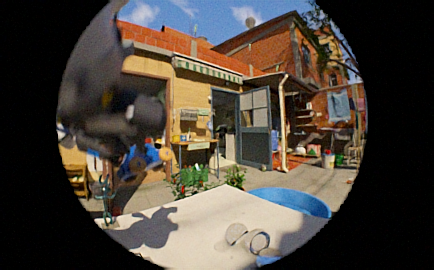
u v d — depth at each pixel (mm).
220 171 3269
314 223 394
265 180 2592
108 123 121
